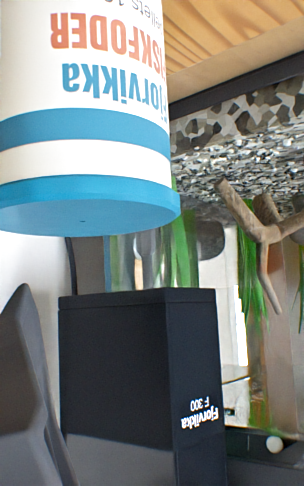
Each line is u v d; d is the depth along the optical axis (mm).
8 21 146
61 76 138
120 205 143
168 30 202
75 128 136
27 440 84
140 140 144
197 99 434
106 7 144
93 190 132
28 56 140
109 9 144
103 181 133
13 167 139
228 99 414
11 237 510
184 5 186
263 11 193
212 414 377
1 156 143
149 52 153
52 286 543
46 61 139
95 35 141
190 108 439
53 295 543
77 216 155
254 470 373
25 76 140
